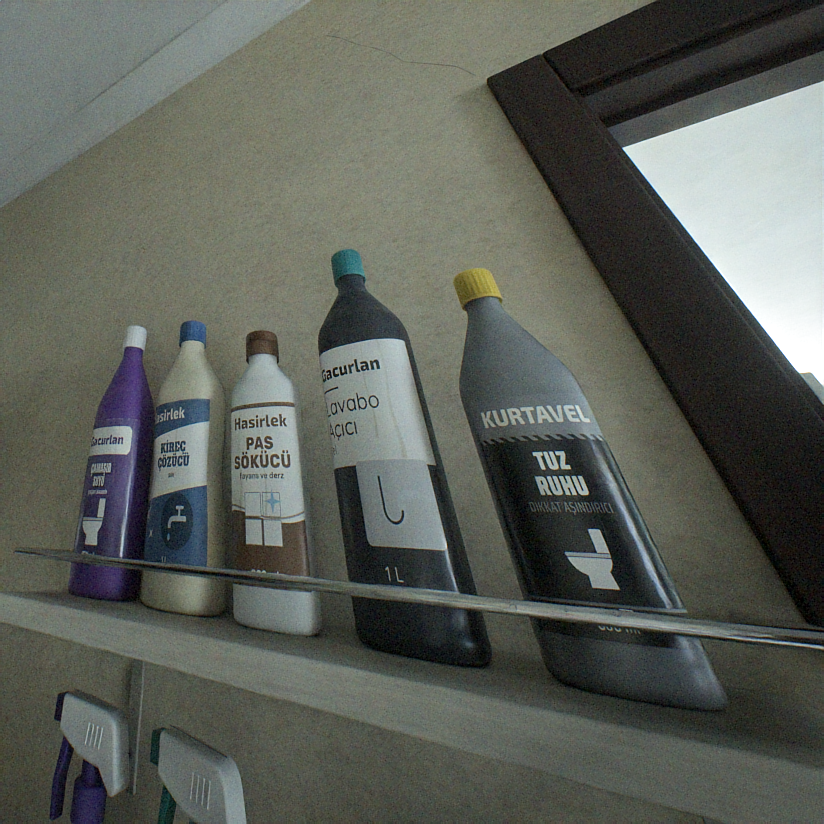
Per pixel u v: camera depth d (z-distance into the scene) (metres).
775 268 1.698
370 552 0.296
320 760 0.344
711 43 0.412
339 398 0.361
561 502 0.248
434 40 0.635
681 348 0.321
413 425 0.321
